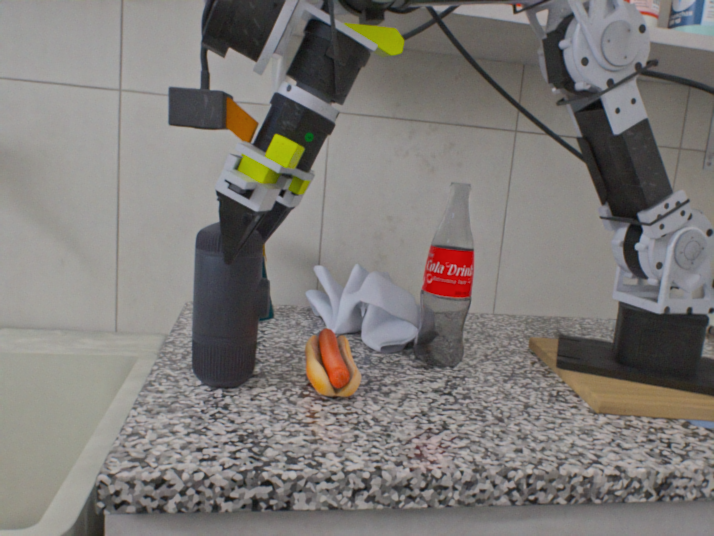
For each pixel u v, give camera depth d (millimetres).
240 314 531
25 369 748
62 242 839
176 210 859
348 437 470
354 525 443
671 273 608
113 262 856
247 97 848
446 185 923
